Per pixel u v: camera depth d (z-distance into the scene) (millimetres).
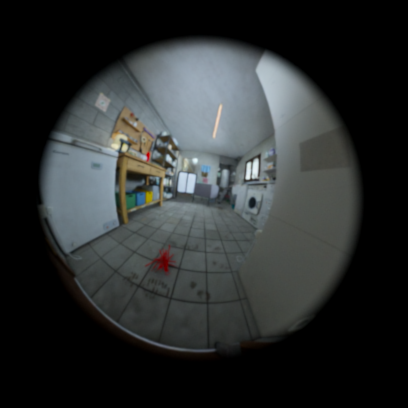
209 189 2162
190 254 519
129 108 412
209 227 1035
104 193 355
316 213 71
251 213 1296
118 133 472
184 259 459
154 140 1327
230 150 2640
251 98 473
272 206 264
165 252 442
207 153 3311
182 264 410
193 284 276
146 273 265
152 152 1456
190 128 1685
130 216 827
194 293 223
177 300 172
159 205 1557
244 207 1599
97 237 278
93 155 189
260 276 190
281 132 164
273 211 254
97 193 289
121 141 466
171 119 1285
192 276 330
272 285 114
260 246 276
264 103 453
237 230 1011
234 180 3659
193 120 1347
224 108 863
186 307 145
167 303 146
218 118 1148
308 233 83
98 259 158
